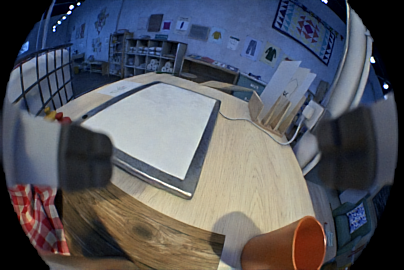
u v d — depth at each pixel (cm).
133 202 13.4
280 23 135.3
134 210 12.6
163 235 11.3
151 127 23.3
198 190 18.1
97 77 274.3
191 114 31.6
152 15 187.7
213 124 31.0
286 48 167.4
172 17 190.0
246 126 40.4
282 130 42.3
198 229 13.1
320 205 68.9
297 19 110.5
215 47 217.8
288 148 37.9
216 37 203.2
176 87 46.2
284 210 17.5
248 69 225.9
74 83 213.8
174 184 15.7
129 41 216.2
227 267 9.1
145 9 178.1
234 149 28.6
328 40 97.3
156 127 23.8
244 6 140.2
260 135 38.5
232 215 15.8
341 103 18.3
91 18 176.6
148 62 243.5
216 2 149.2
